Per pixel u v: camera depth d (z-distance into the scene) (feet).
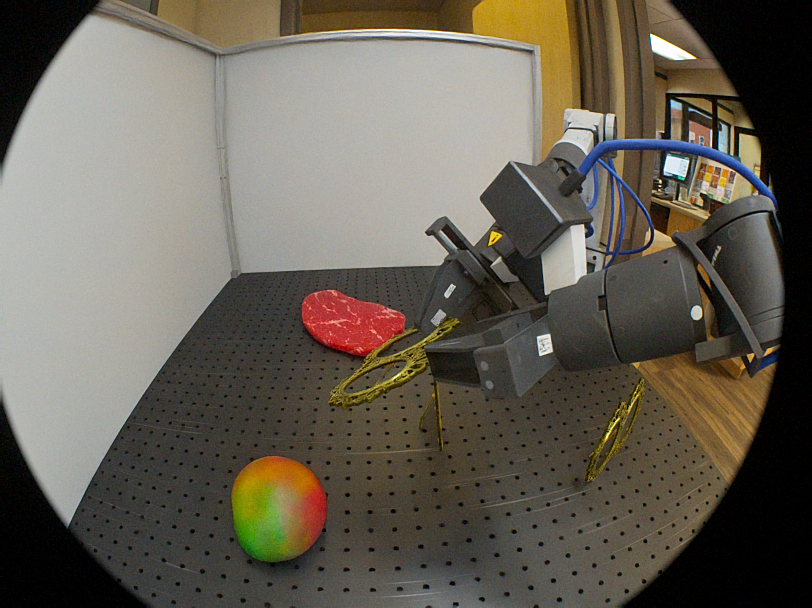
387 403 1.674
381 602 0.757
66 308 1.060
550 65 3.656
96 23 0.899
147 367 1.702
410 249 3.300
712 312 5.851
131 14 1.088
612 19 2.505
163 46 1.588
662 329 0.435
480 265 1.151
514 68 2.644
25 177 0.755
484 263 1.149
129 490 1.020
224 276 3.026
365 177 3.018
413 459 1.343
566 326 0.577
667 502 0.878
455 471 1.273
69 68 0.844
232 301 2.729
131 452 1.219
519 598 0.713
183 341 2.156
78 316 1.142
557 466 1.219
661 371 5.547
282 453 1.361
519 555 0.872
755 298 0.288
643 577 0.622
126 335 1.527
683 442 1.135
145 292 1.749
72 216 1.092
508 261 0.886
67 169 1.014
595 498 1.023
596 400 1.553
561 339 0.586
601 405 1.512
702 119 11.852
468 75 2.677
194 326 2.347
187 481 1.146
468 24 7.657
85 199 1.176
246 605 0.694
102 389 1.255
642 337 0.466
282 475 0.957
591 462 1.001
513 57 2.599
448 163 2.997
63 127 0.927
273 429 1.492
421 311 1.189
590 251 1.934
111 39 1.066
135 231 1.640
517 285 2.918
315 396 1.720
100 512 0.861
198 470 1.212
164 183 1.934
